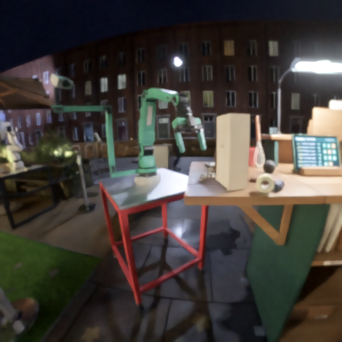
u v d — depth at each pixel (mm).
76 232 1782
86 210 2323
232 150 474
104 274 1194
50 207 2359
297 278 523
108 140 918
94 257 1401
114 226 1962
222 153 540
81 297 963
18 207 2258
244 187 503
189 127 612
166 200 850
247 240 1579
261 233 943
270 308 690
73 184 3003
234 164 484
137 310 900
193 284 1104
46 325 752
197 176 681
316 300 537
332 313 668
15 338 637
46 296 934
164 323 816
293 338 598
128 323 812
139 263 1344
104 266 1285
